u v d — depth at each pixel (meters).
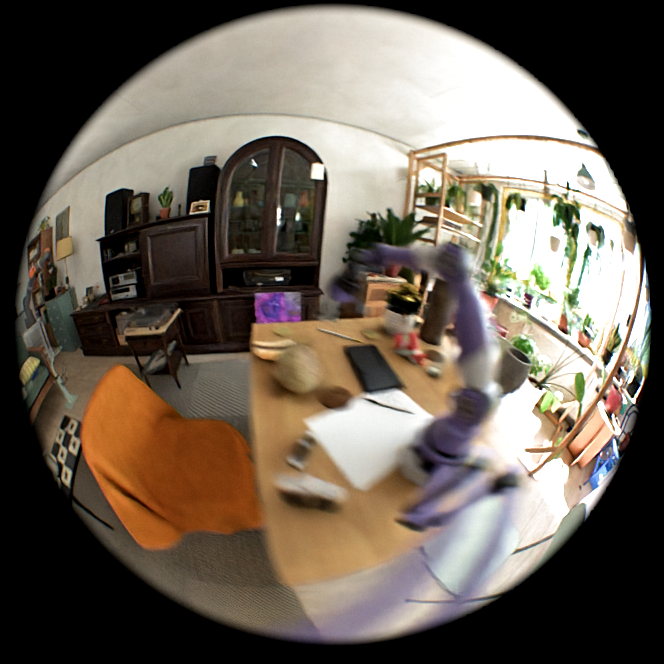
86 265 1.070
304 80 0.708
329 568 0.153
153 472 0.344
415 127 1.272
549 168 0.660
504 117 0.486
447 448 0.274
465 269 0.253
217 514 0.351
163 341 1.084
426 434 0.327
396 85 0.670
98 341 1.179
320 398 0.524
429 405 0.525
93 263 1.132
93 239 1.006
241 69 0.433
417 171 1.815
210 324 1.651
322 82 0.743
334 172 1.777
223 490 0.429
